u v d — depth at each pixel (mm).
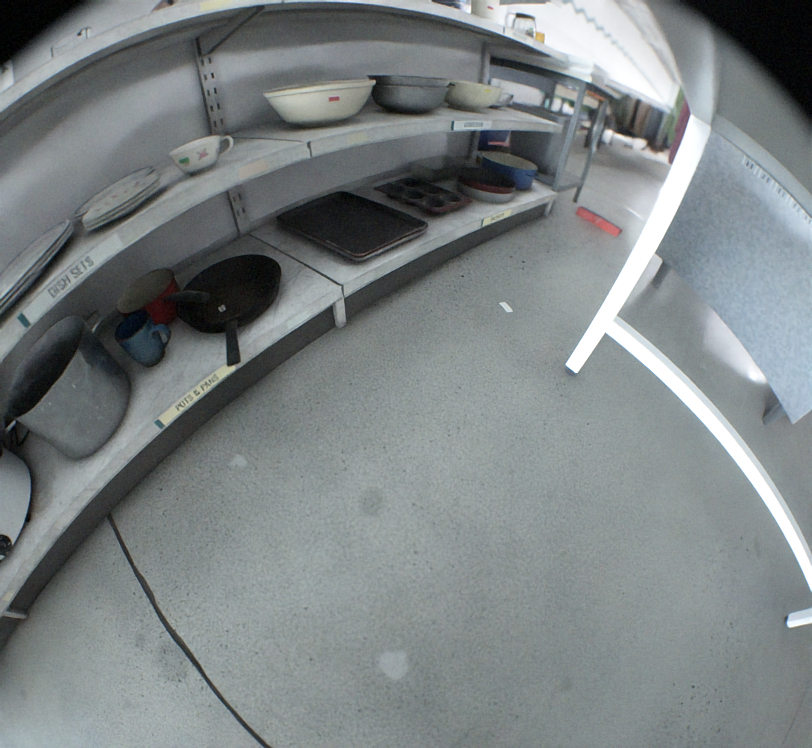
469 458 700
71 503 486
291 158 436
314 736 466
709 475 679
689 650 488
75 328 488
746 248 527
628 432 732
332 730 473
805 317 404
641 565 591
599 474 684
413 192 905
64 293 312
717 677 436
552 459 700
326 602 578
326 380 782
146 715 446
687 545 601
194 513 643
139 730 425
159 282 690
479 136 1188
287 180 811
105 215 329
